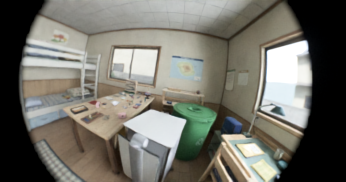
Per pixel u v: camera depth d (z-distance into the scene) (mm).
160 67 2022
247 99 1037
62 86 1651
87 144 928
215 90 1892
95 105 1003
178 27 1803
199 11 1135
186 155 1057
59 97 1302
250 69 1036
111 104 1187
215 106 1909
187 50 1919
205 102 1933
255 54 915
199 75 1920
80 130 1139
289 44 358
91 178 463
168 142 495
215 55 1839
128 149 483
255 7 591
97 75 2240
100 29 1985
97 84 2301
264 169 222
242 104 1134
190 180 722
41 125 619
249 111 940
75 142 834
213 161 535
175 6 1129
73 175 365
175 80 1998
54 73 1344
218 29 1492
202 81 1921
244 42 1164
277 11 358
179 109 1211
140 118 757
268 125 555
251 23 885
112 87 2223
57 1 481
